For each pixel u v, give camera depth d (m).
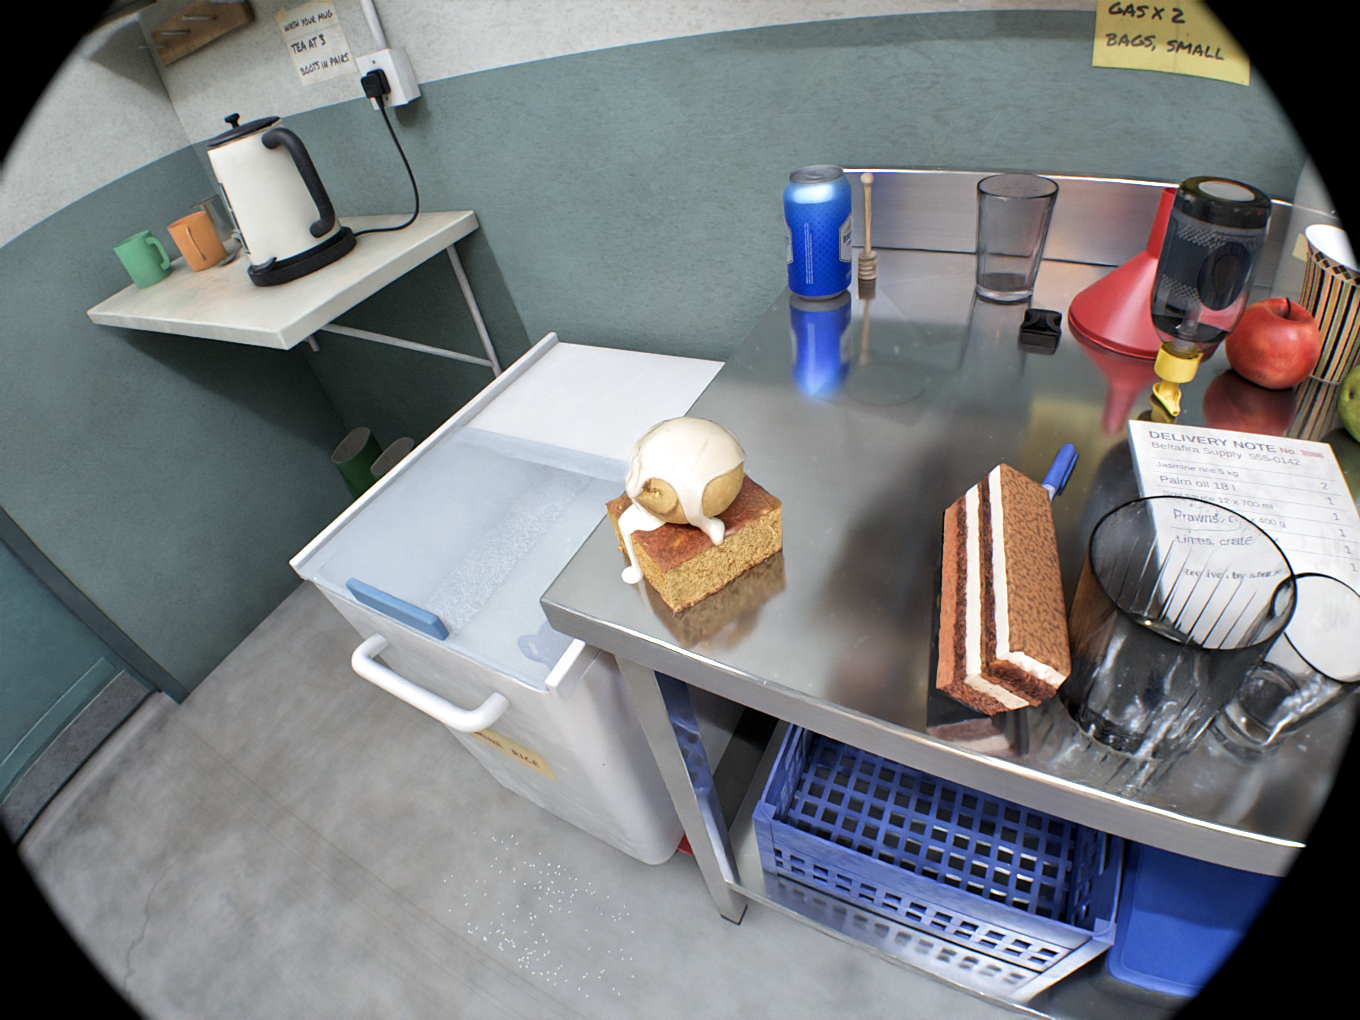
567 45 0.763
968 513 0.352
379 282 0.900
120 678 1.468
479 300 1.165
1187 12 0.446
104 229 1.170
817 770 0.948
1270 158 0.484
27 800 1.265
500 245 1.049
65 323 1.147
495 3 0.765
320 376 1.679
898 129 0.653
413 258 0.941
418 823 1.195
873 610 0.366
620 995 0.926
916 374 0.530
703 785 0.637
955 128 0.625
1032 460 0.431
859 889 0.747
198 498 1.478
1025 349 0.530
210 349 1.431
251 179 0.854
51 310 1.117
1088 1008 0.645
